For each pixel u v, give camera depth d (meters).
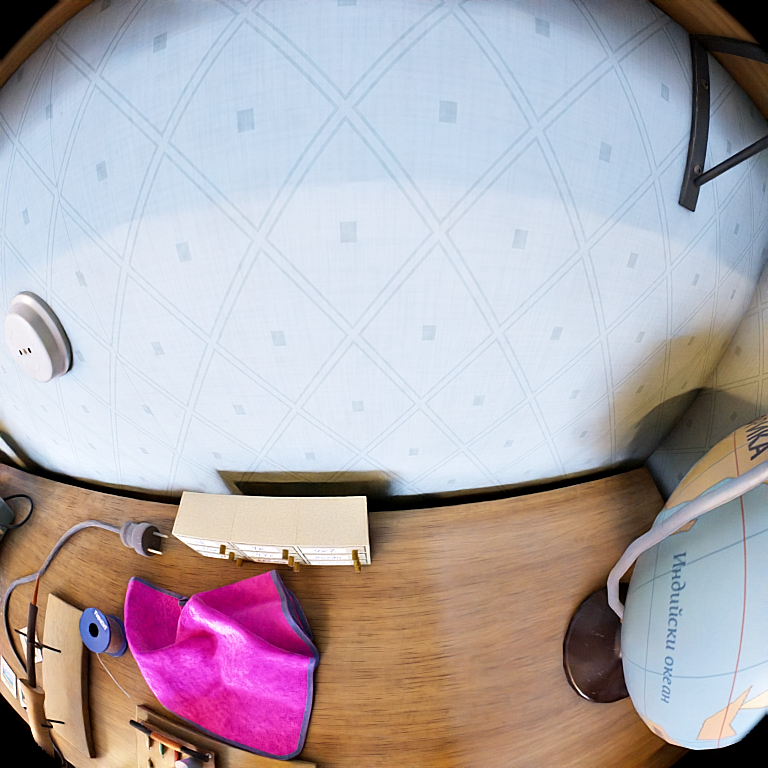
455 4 0.059
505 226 0.137
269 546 0.207
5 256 0.088
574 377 0.214
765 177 0.072
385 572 0.244
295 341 0.176
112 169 0.089
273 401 0.207
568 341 0.190
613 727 0.093
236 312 0.159
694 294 0.163
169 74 0.066
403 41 0.075
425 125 0.103
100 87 0.053
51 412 0.196
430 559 0.253
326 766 0.102
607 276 0.156
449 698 0.155
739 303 0.166
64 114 0.052
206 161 0.102
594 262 0.150
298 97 0.090
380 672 0.175
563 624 0.193
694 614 0.053
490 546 0.260
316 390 0.203
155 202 0.109
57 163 0.071
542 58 0.075
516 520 0.279
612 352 0.199
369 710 0.148
